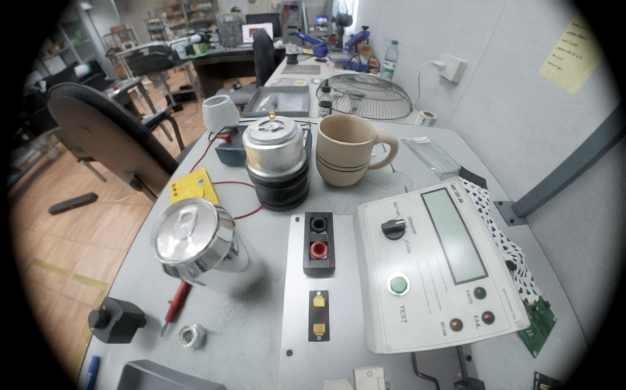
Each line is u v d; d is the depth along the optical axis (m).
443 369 0.132
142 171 0.447
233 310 0.175
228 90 1.503
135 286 0.173
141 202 1.160
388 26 0.952
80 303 0.630
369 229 0.199
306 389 0.125
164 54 1.447
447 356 0.140
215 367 0.135
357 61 0.925
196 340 0.137
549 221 0.237
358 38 0.868
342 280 0.197
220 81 2.197
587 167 0.154
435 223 0.170
